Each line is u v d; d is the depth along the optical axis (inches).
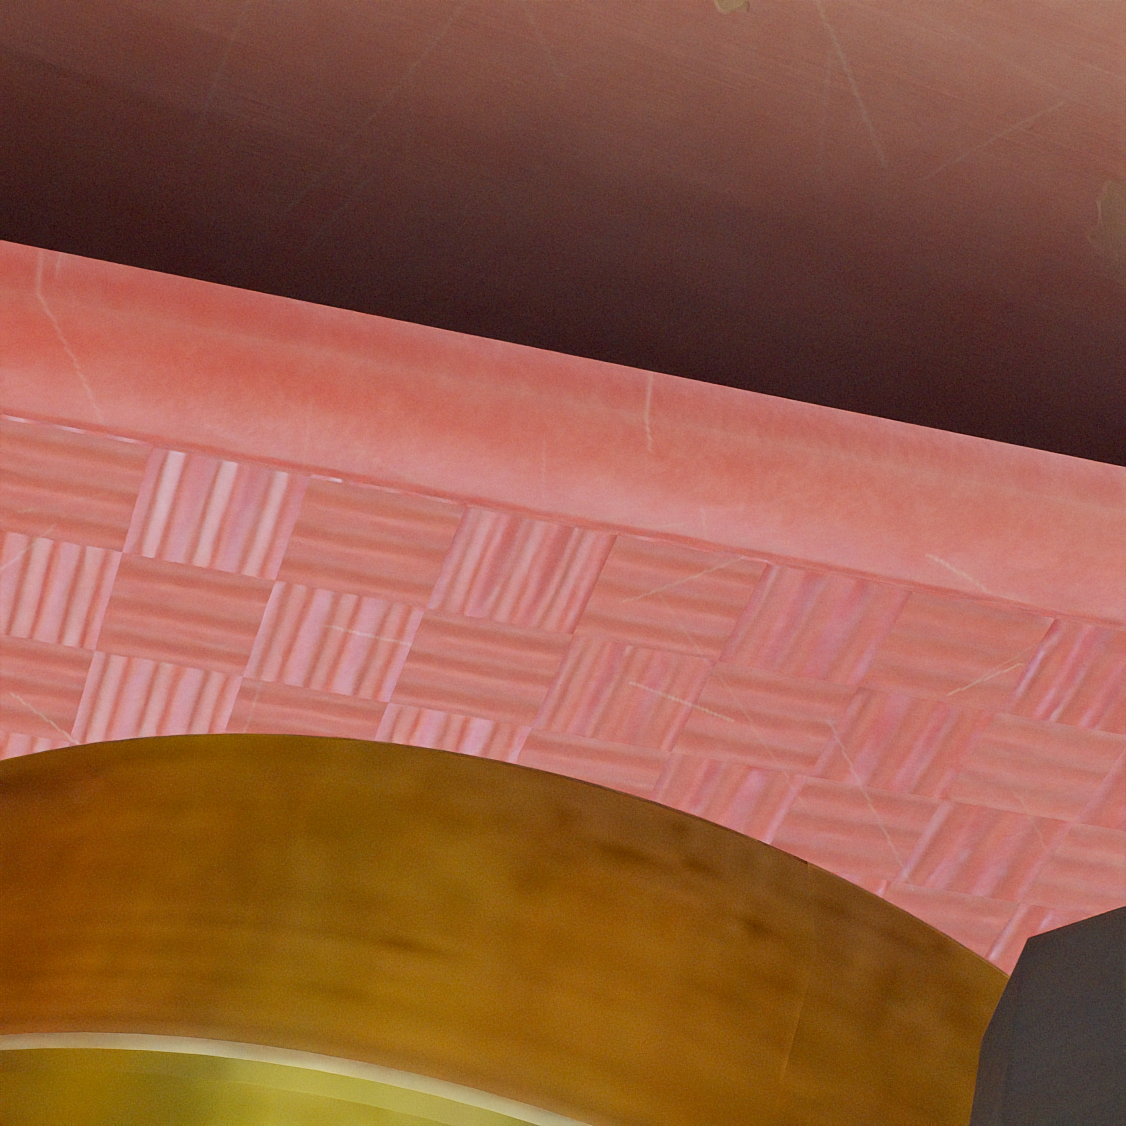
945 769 10.36
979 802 10.49
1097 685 10.05
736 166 8.58
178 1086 3.01
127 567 9.58
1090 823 10.58
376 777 3.29
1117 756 10.32
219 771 3.32
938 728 10.20
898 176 8.62
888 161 8.58
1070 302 8.97
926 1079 3.17
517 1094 2.99
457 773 3.29
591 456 8.05
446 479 8.11
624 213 8.70
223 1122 2.98
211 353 7.77
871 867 10.75
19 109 8.40
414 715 10.12
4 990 3.14
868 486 8.15
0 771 3.45
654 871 3.22
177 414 7.92
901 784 10.41
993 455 8.14
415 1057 3.01
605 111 8.44
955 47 8.29
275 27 8.21
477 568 9.60
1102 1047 2.78
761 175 8.61
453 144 8.51
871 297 8.95
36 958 3.16
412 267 8.84
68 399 7.88
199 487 9.32
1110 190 8.66
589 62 8.31
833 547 8.32
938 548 8.33
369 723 10.14
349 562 9.57
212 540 9.49
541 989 3.09
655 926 3.17
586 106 8.42
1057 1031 2.84
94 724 10.13
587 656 9.91
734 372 9.16
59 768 3.40
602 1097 3.01
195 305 7.70
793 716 10.14
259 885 3.18
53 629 9.79
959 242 8.80
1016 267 8.87
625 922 3.17
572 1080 3.01
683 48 8.28
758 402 8.01
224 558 9.55
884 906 3.29
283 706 10.07
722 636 9.85
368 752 3.32
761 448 8.04
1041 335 9.07
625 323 9.01
